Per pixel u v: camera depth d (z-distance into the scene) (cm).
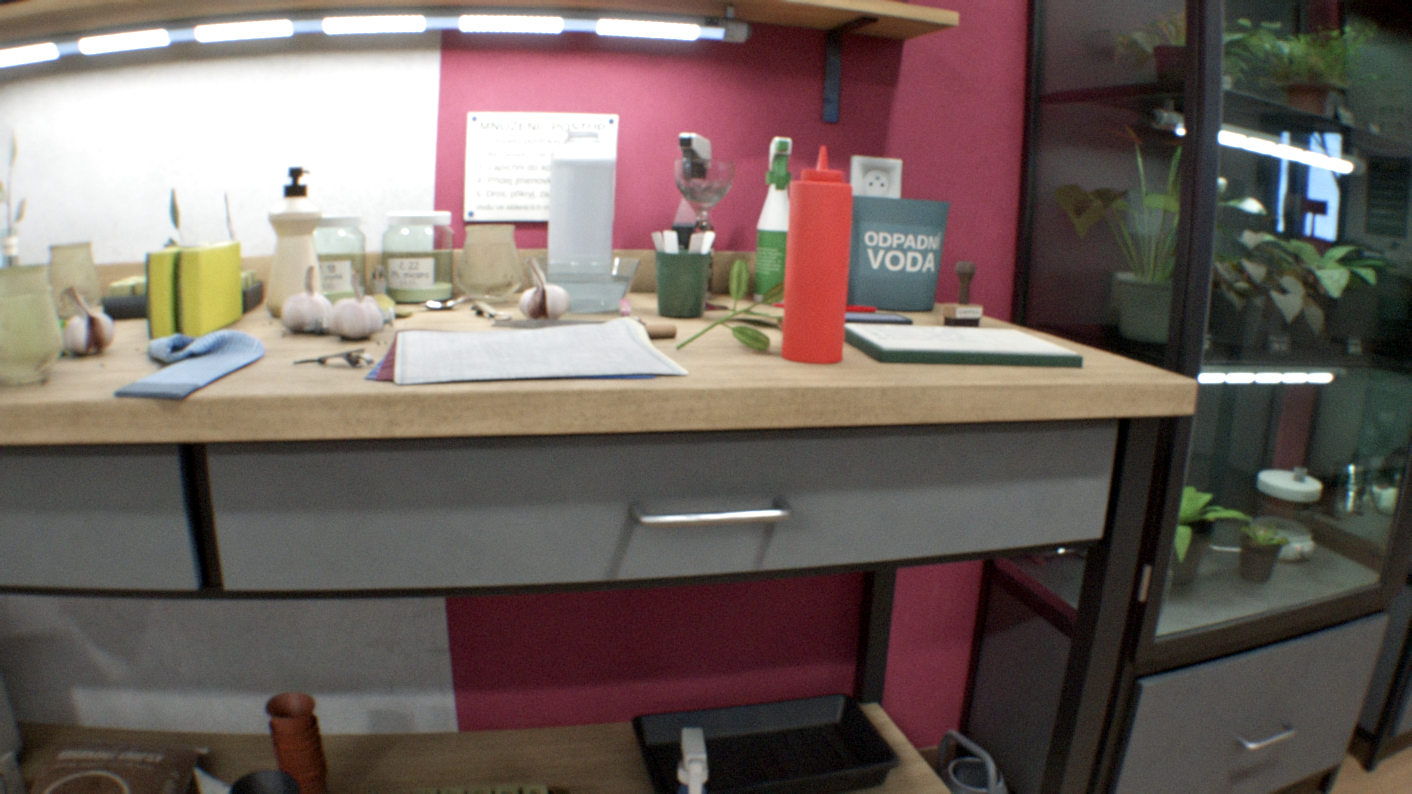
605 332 88.2
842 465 79.1
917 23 121.2
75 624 116.8
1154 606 119.6
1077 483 87.2
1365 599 137.7
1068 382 81.1
